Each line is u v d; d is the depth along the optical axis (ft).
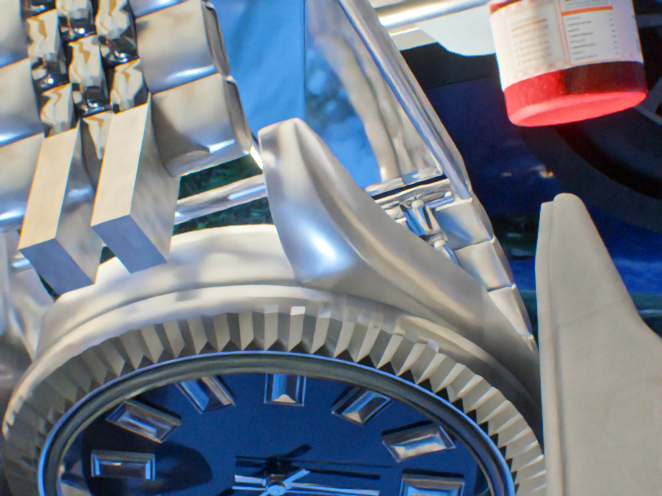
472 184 12.339
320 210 0.373
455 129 12.379
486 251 0.557
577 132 12.433
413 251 0.390
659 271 12.206
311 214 0.374
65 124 0.391
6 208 0.395
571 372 0.365
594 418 0.344
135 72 0.386
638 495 0.312
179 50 0.382
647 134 12.068
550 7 2.611
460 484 0.424
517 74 2.647
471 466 0.419
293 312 0.375
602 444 0.333
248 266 0.383
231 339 0.379
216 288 0.379
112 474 0.424
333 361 0.382
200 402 0.402
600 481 0.320
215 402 0.402
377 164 0.537
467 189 0.549
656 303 12.795
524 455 0.406
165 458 0.422
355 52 0.505
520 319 0.563
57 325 0.400
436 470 0.421
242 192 0.383
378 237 0.382
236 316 0.376
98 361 0.388
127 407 0.405
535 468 0.410
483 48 3.157
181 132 0.380
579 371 0.365
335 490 0.424
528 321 0.569
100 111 0.390
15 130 0.396
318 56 0.507
